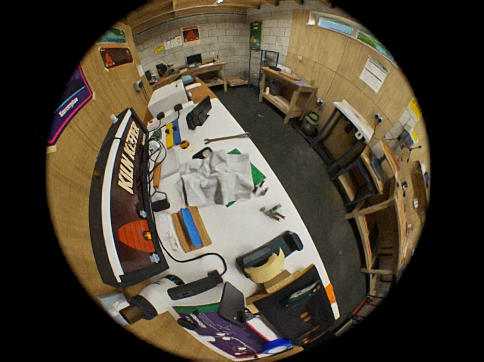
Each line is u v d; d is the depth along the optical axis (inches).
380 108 14.06
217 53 68.68
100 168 5.42
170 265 8.69
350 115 27.21
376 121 19.75
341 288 18.74
